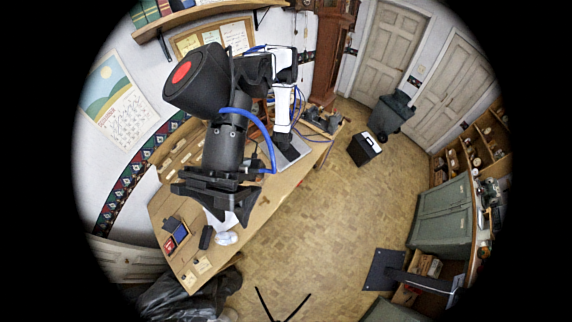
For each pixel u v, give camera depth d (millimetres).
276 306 641
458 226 346
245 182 553
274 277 821
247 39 469
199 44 312
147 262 309
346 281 768
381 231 1010
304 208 1188
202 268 324
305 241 1017
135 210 353
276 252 959
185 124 502
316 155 631
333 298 675
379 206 1160
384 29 861
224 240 330
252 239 1015
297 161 613
